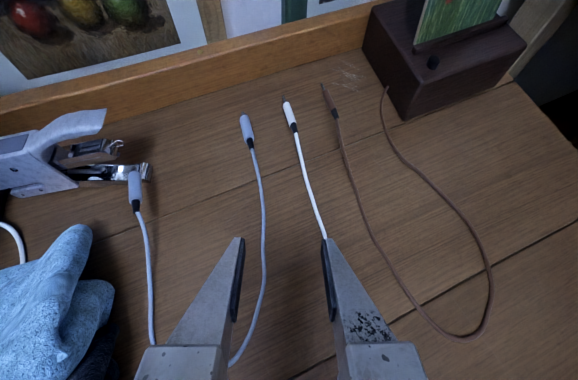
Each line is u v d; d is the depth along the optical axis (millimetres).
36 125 276
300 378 208
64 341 161
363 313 89
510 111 335
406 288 236
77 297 192
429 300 243
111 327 199
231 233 257
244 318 226
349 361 75
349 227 263
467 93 331
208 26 311
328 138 308
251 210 268
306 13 351
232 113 320
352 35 354
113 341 193
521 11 483
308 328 224
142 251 247
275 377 208
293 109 325
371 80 351
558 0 430
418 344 221
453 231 265
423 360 216
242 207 269
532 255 256
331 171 290
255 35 312
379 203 275
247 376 208
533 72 820
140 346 214
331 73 354
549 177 295
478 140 314
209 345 76
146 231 233
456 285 247
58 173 242
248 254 249
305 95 336
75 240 210
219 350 75
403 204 276
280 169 289
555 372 216
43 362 143
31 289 179
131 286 234
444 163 299
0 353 145
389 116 325
